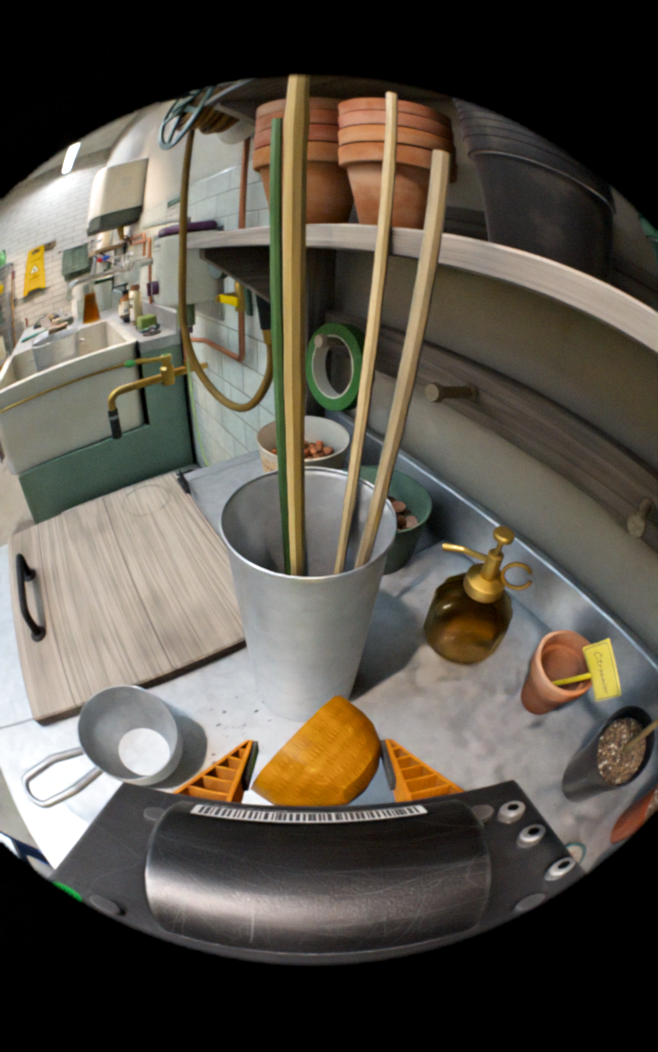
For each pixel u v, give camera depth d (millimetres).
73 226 2518
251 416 954
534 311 328
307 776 122
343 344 495
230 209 692
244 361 888
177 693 353
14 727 281
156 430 1330
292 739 129
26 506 1930
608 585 357
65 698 311
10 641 365
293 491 178
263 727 333
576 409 336
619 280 197
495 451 450
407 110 141
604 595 365
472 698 353
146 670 351
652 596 302
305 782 121
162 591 427
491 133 104
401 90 167
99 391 1142
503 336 376
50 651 349
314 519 309
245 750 141
